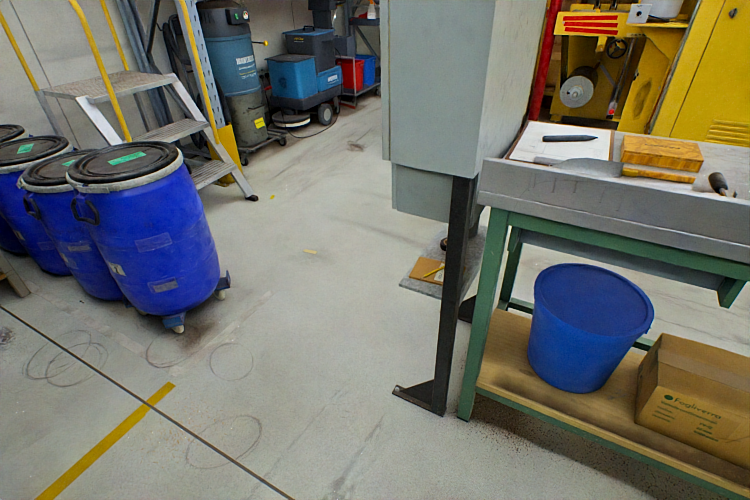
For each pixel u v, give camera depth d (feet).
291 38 11.761
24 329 5.676
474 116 2.493
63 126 8.037
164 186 4.468
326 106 12.360
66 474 4.004
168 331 5.567
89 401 4.686
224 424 4.401
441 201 3.070
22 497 3.840
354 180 9.342
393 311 5.766
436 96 2.545
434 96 2.552
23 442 4.295
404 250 6.992
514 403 3.818
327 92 12.442
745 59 6.414
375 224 7.724
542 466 3.941
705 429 3.176
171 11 9.318
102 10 8.100
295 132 12.201
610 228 2.427
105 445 4.240
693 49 6.658
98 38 8.168
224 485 3.878
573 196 2.436
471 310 5.472
